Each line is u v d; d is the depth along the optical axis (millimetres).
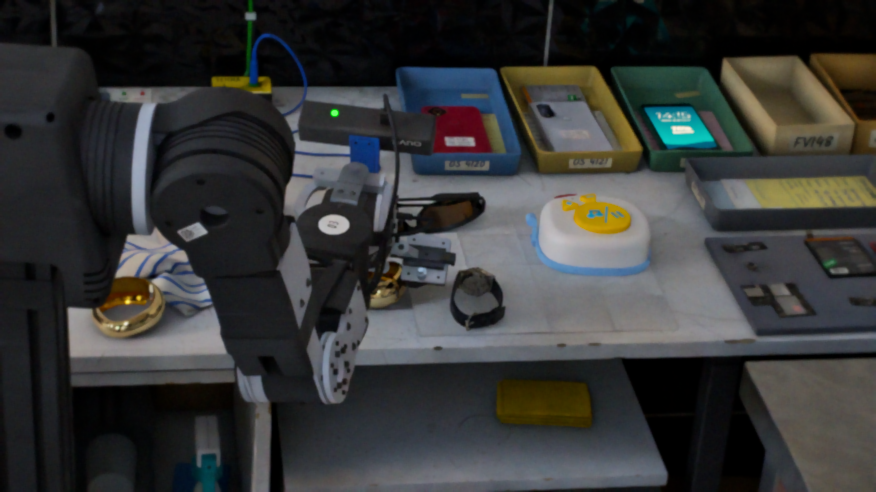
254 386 1521
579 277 1936
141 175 1337
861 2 2349
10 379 1443
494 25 2294
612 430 2020
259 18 2246
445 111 2228
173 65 2261
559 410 2013
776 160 2144
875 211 2056
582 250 1927
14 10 2197
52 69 1356
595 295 1905
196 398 2366
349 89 2297
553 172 2134
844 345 1872
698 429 1949
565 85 2329
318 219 1619
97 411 2180
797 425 1724
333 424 1997
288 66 2283
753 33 2350
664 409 2627
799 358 2616
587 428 2020
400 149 1714
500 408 2018
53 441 1472
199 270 1394
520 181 2115
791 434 1710
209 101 1365
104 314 1818
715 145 2196
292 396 1520
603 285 1924
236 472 2267
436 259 1801
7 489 1508
